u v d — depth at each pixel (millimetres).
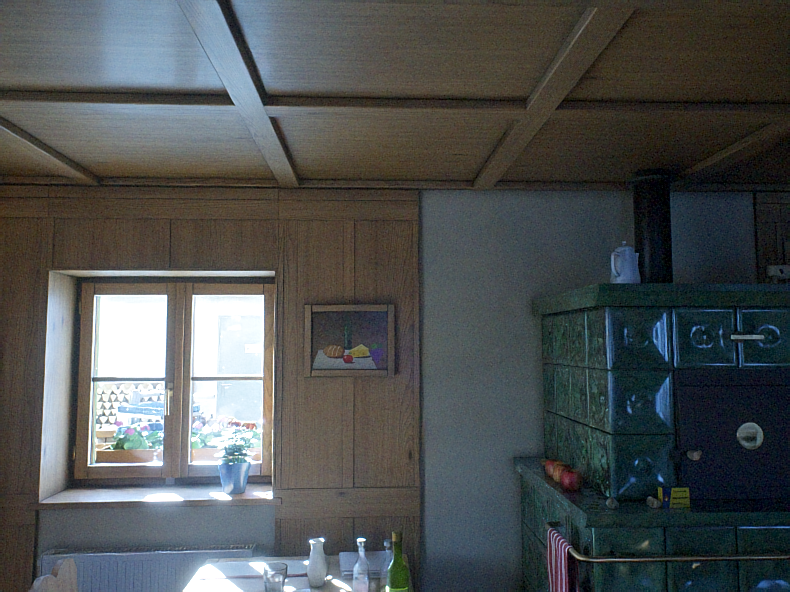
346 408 2782
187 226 2815
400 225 2866
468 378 2841
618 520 1881
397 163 2589
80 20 1447
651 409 2081
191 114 1942
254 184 2816
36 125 2136
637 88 1840
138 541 2712
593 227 2928
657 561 1839
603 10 1342
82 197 2793
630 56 1635
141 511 2722
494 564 2781
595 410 2211
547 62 1666
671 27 1487
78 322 3047
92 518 2709
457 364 2844
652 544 1915
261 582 2270
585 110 1929
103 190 2798
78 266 2776
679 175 2750
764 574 1933
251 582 2271
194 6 1320
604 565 1901
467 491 2801
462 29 1489
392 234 2861
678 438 2065
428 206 2896
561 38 1536
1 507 2673
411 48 1583
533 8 1398
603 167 2662
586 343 2280
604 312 2107
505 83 1798
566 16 1433
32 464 2695
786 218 2957
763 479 2050
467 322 2862
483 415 2832
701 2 1081
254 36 1520
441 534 2780
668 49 1598
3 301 2748
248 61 1618
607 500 1965
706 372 2088
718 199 2970
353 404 2785
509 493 2810
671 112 1945
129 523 2716
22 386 2723
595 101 1936
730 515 1900
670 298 2077
